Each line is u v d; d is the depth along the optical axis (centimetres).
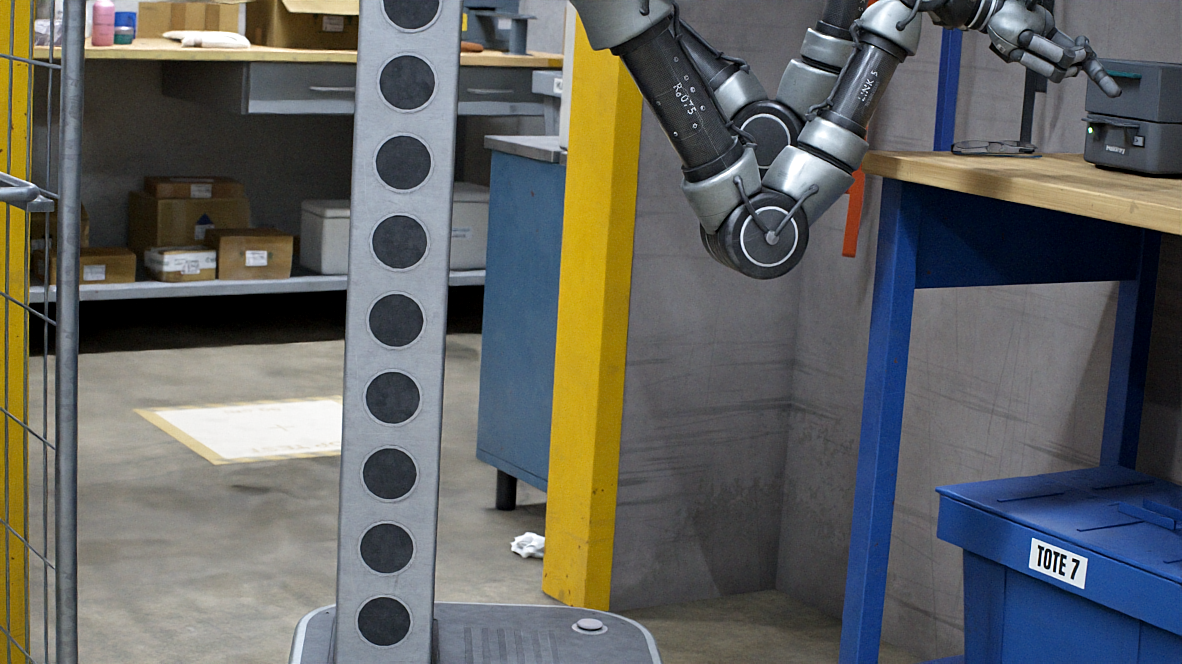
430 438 235.0
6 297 221.4
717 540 365.8
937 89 320.5
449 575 371.9
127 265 553.3
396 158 228.1
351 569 237.5
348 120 643.4
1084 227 278.2
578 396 350.7
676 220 347.0
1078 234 277.8
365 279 230.7
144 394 503.8
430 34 225.6
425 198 229.3
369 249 230.0
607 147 338.5
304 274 586.3
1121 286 288.3
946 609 334.4
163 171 614.2
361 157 227.9
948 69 316.6
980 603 266.6
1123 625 243.6
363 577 237.8
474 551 388.0
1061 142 305.8
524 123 672.7
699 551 364.1
